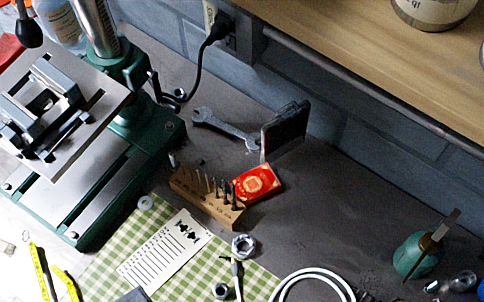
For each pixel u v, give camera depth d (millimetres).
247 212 902
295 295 858
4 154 942
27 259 883
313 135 961
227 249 882
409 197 906
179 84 980
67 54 749
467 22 463
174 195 914
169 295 860
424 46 456
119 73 780
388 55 454
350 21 465
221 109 963
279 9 470
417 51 455
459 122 442
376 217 896
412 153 821
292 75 845
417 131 767
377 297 855
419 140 782
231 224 860
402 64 451
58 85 679
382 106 770
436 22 447
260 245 884
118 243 888
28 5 1064
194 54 984
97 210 867
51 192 878
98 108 723
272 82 899
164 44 1026
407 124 768
